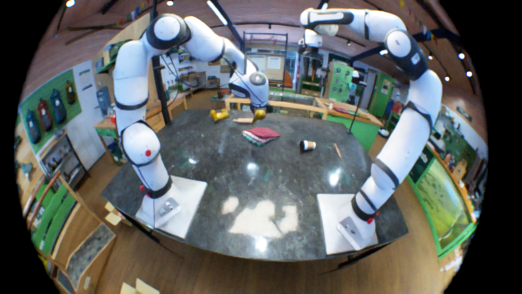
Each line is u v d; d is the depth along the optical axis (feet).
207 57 1.268
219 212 1.772
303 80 17.273
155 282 2.114
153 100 4.976
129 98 0.820
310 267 2.892
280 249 1.367
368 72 13.597
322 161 2.675
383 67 11.225
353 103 16.368
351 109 5.051
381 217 1.471
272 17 8.821
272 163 2.615
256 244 1.427
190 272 2.699
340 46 11.383
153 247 3.046
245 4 6.983
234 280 2.680
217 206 1.848
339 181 2.217
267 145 3.088
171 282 2.288
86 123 4.583
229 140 3.217
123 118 0.947
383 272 1.896
